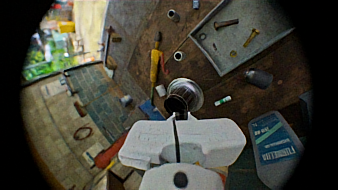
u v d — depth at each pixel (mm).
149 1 881
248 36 136
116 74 2279
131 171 700
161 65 313
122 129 2117
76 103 1581
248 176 187
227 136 104
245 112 219
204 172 52
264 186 128
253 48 141
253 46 139
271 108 166
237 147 77
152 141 116
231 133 104
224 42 173
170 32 234
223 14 140
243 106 216
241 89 202
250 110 207
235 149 79
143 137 129
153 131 137
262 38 120
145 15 1027
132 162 96
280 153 88
